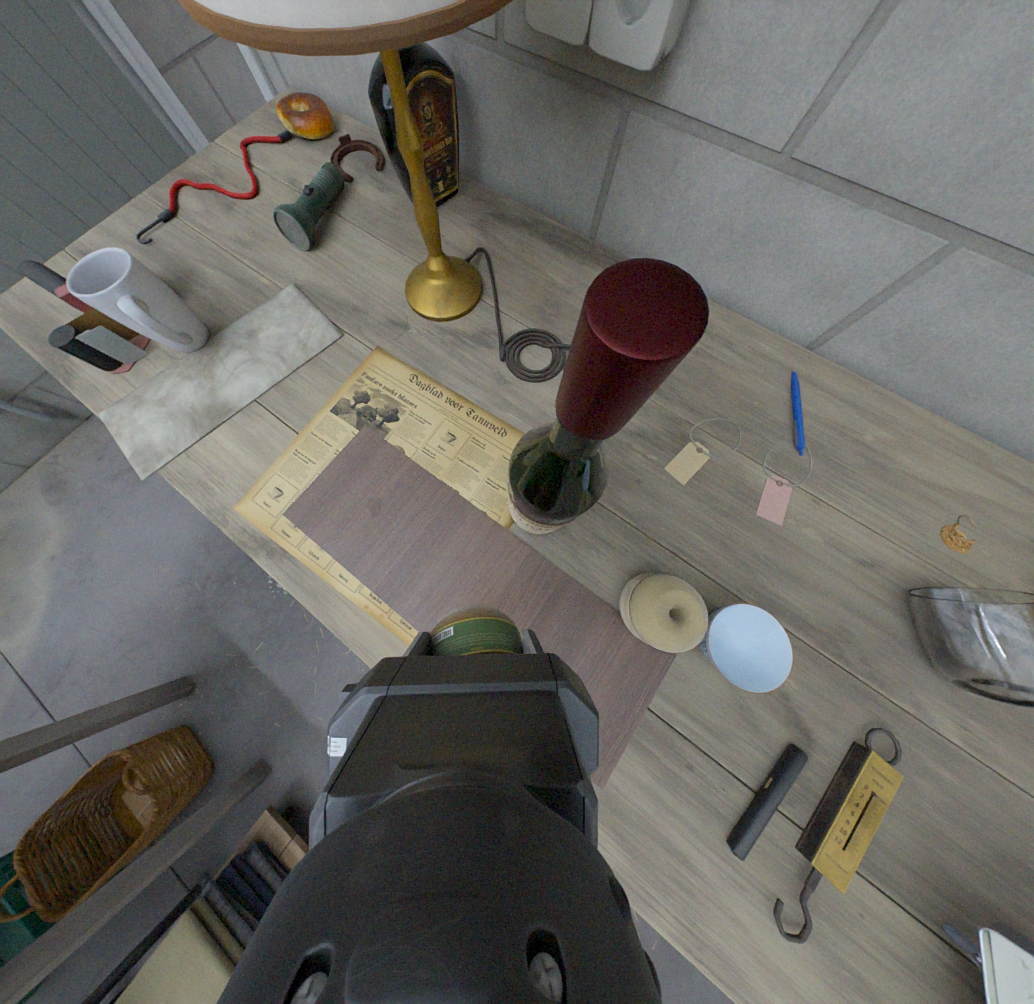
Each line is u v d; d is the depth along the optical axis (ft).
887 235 0.977
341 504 1.205
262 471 1.254
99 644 3.752
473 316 1.427
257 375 1.363
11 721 3.559
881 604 1.073
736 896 0.884
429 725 0.322
